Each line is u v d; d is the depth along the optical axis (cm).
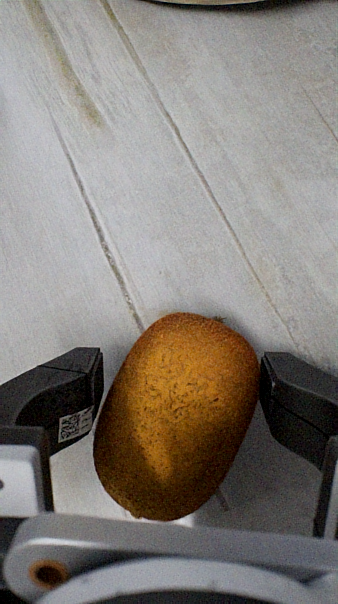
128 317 18.6
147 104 20.8
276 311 17.5
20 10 23.7
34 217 20.5
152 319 18.4
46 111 21.8
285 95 19.6
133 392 13.8
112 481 13.8
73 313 19.1
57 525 6.4
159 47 21.5
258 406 16.8
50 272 19.7
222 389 13.3
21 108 22.1
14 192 21.1
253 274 18.0
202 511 16.3
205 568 5.4
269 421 13.9
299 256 17.8
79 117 21.4
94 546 6.1
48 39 22.9
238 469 16.4
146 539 6.3
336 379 13.2
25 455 8.0
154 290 18.6
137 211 19.6
